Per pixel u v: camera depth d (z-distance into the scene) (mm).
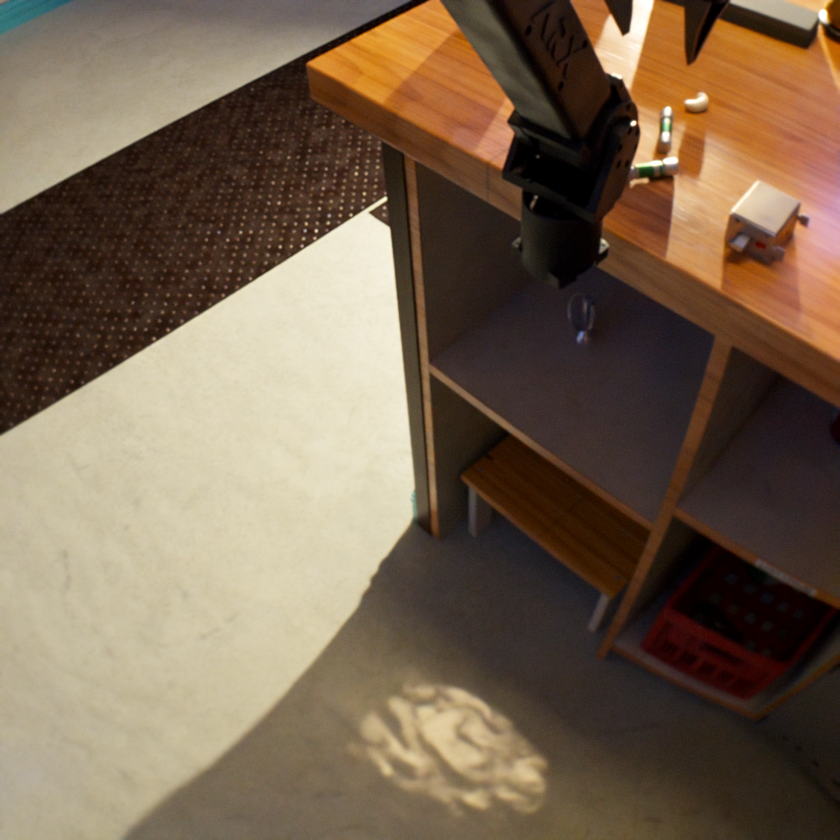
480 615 1261
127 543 1432
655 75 831
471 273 1109
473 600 1289
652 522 873
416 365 1148
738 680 917
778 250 588
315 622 1280
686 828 769
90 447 1628
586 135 553
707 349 1075
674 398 1018
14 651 1189
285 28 3024
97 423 1681
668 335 1107
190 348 1844
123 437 1648
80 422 1684
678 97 796
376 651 1222
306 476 1546
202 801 910
